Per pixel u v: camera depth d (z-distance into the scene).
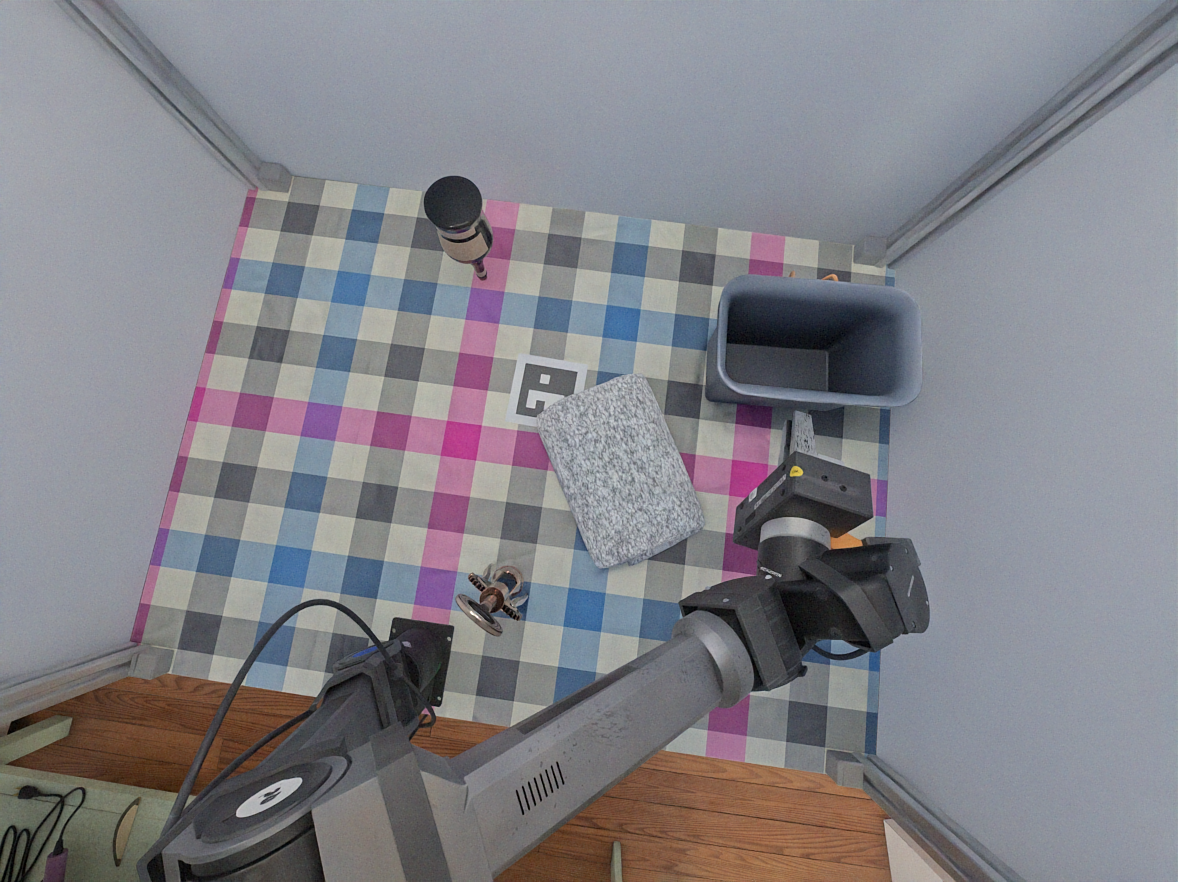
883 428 0.610
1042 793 0.362
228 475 0.605
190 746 1.282
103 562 0.528
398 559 0.588
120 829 1.033
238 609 0.580
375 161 0.613
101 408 0.504
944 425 0.516
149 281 0.538
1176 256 0.323
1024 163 0.444
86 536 0.506
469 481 0.602
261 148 0.618
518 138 0.540
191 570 0.587
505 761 0.206
